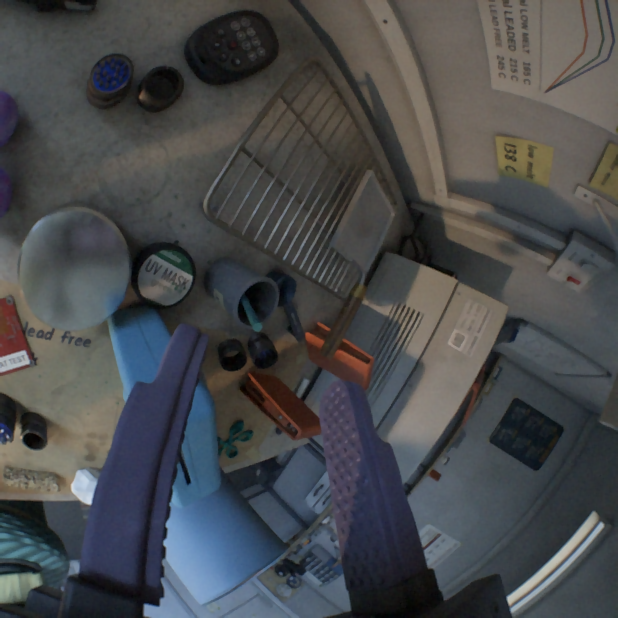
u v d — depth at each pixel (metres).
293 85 0.187
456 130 0.230
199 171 0.173
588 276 0.236
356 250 0.320
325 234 0.321
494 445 1.476
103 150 0.113
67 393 0.149
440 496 1.582
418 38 0.134
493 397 1.586
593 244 0.193
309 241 0.305
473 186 0.309
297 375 0.423
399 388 0.374
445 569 1.269
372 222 0.320
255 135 0.191
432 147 0.269
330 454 0.079
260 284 0.227
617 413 0.126
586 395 0.825
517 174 0.224
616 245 0.127
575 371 0.652
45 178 0.089
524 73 0.099
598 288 0.253
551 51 0.059
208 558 0.132
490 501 1.333
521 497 1.187
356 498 0.060
